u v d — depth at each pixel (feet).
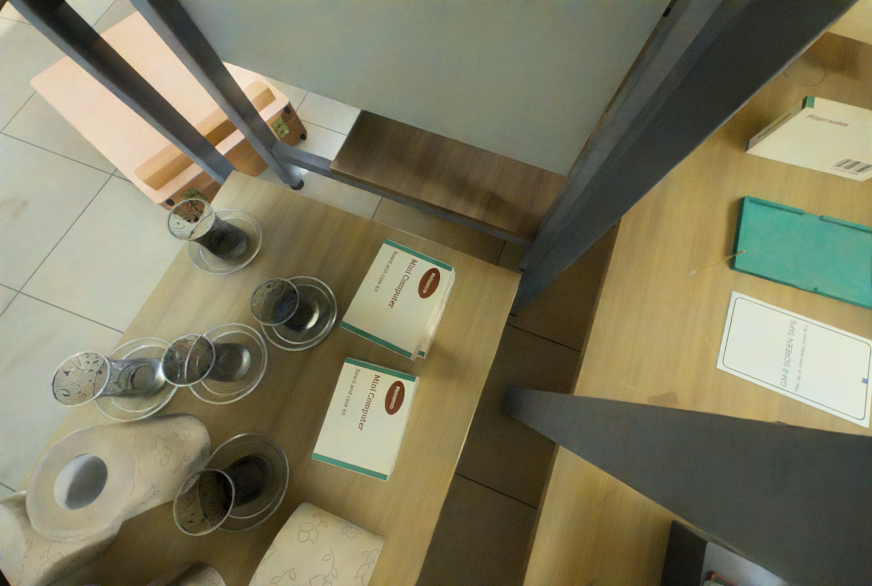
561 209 1.483
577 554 1.460
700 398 1.632
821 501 0.339
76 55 1.185
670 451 0.551
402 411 1.409
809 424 1.605
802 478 0.361
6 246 2.391
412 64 1.213
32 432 2.075
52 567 1.196
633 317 1.736
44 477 1.160
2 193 2.500
